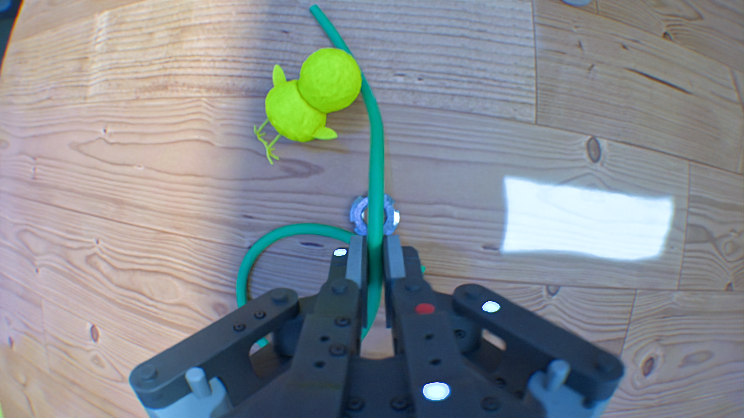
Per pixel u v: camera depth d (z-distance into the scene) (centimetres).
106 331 22.7
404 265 13.3
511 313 9.4
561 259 19.1
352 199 20.5
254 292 21.1
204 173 21.7
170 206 21.9
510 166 19.5
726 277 17.1
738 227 17.0
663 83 18.2
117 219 22.5
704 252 17.5
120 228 22.5
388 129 20.4
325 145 20.8
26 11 25.8
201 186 21.7
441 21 20.1
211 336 8.7
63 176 23.5
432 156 20.1
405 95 20.3
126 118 22.6
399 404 6.7
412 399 6.3
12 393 25.2
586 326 18.7
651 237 18.2
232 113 21.5
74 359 23.3
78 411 23.4
